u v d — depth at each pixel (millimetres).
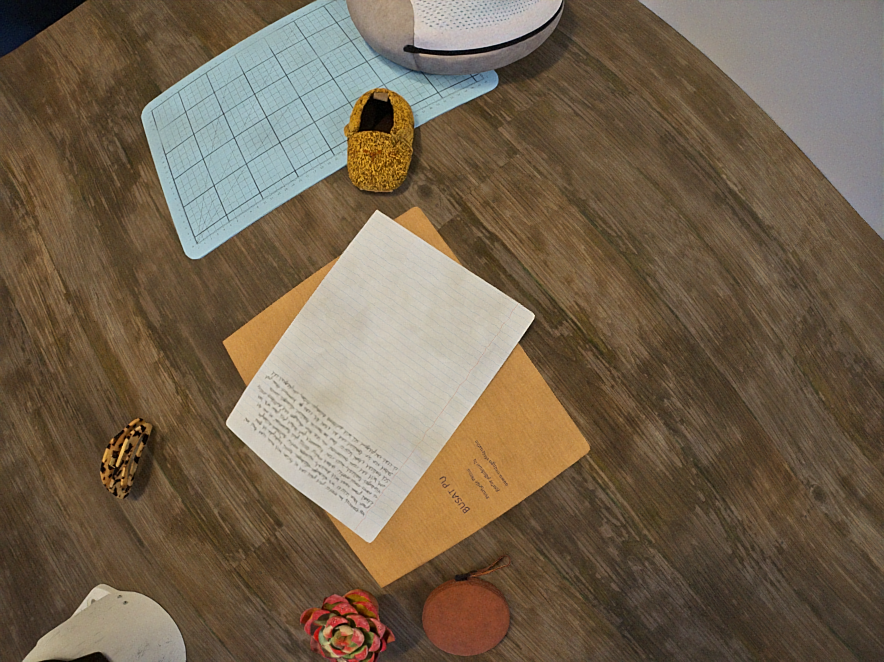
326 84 544
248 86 550
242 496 472
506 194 513
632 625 433
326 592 452
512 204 511
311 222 517
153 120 552
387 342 487
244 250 515
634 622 433
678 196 507
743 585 432
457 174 519
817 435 455
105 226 531
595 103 529
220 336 500
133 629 404
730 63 515
